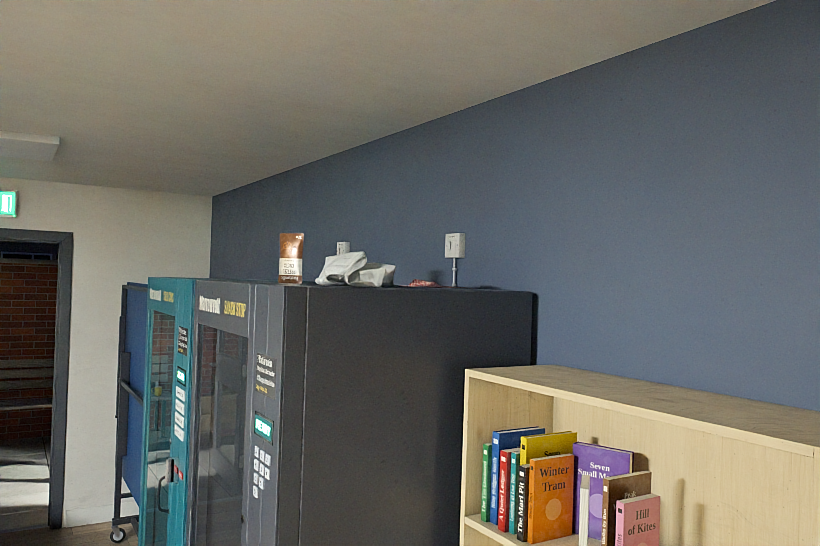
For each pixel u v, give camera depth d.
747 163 1.459
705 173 1.546
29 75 2.148
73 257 4.818
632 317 1.712
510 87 2.106
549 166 1.996
